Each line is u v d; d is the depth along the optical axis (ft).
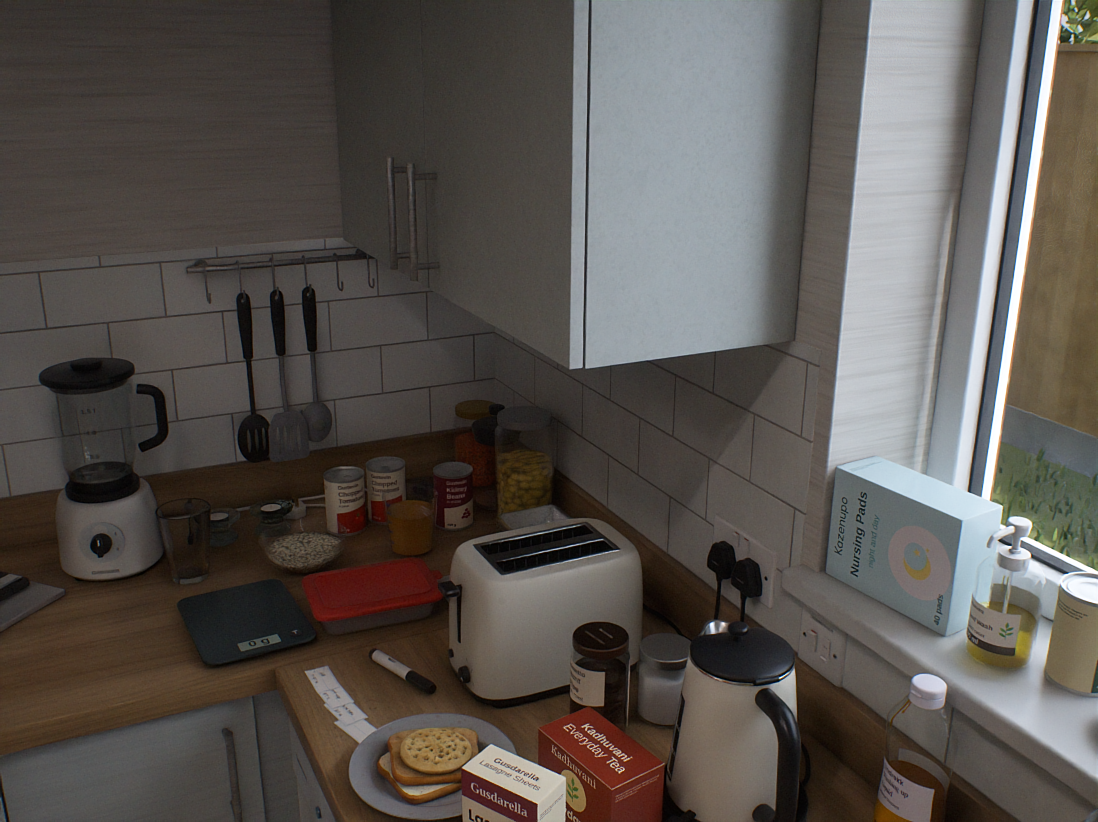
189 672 5.124
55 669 5.132
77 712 4.805
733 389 4.949
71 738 4.821
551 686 4.924
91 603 5.740
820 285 4.319
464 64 4.566
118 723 4.900
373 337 7.044
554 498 6.789
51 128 5.863
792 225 4.324
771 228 4.282
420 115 5.132
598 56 3.736
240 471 6.862
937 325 4.484
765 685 3.853
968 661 3.933
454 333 7.293
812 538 4.591
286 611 5.566
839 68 4.045
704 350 4.314
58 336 6.186
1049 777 3.592
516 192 4.272
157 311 6.391
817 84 4.167
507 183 4.338
